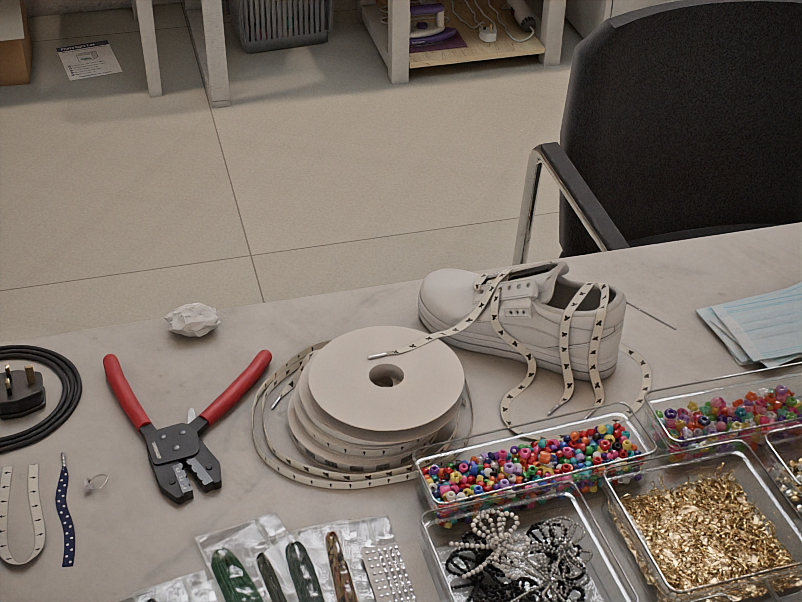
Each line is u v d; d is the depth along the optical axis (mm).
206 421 1237
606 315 1254
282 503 1169
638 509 1139
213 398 1283
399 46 3337
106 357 1304
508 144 3156
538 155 1856
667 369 1327
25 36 3412
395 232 2840
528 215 1974
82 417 1259
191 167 3052
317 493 1180
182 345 1350
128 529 1142
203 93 3349
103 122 3220
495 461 1186
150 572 1103
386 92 3366
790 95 1950
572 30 3678
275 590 1072
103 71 3441
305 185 2993
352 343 1266
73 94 3336
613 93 1866
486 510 1112
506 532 1089
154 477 1194
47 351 1332
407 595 1079
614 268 1470
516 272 1330
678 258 1488
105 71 3441
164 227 2846
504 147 3144
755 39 1901
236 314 1394
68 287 2663
